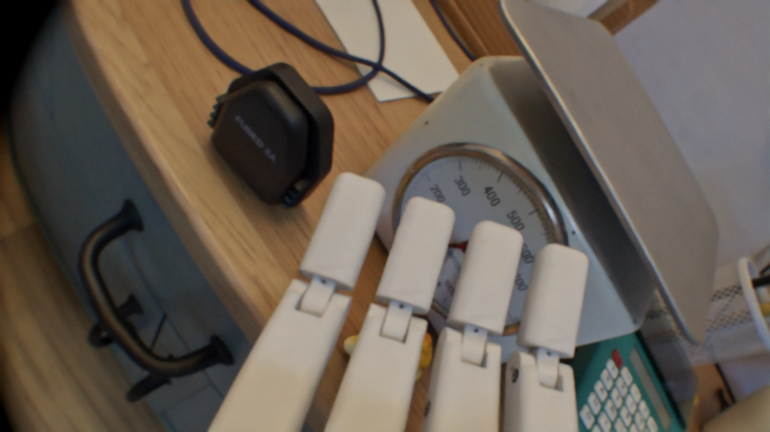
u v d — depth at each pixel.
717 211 0.407
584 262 0.108
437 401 0.084
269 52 0.196
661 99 0.392
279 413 0.072
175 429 0.639
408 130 0.163
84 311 0.743
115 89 0.141
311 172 0.151
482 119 0.138
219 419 0.068
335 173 0.196
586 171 0.153
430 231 0.102
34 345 0.661
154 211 0.197
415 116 0.253
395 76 0.242
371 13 0.261
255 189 0.158
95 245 0.198
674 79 0.377
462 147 0.143
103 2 0.146
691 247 0.145
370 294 0.184
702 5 0.334
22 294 0.672
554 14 0.141
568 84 0.120
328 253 0.096
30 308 0.675
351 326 0.172
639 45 0.381
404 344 0.090
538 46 0.116
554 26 0.135
